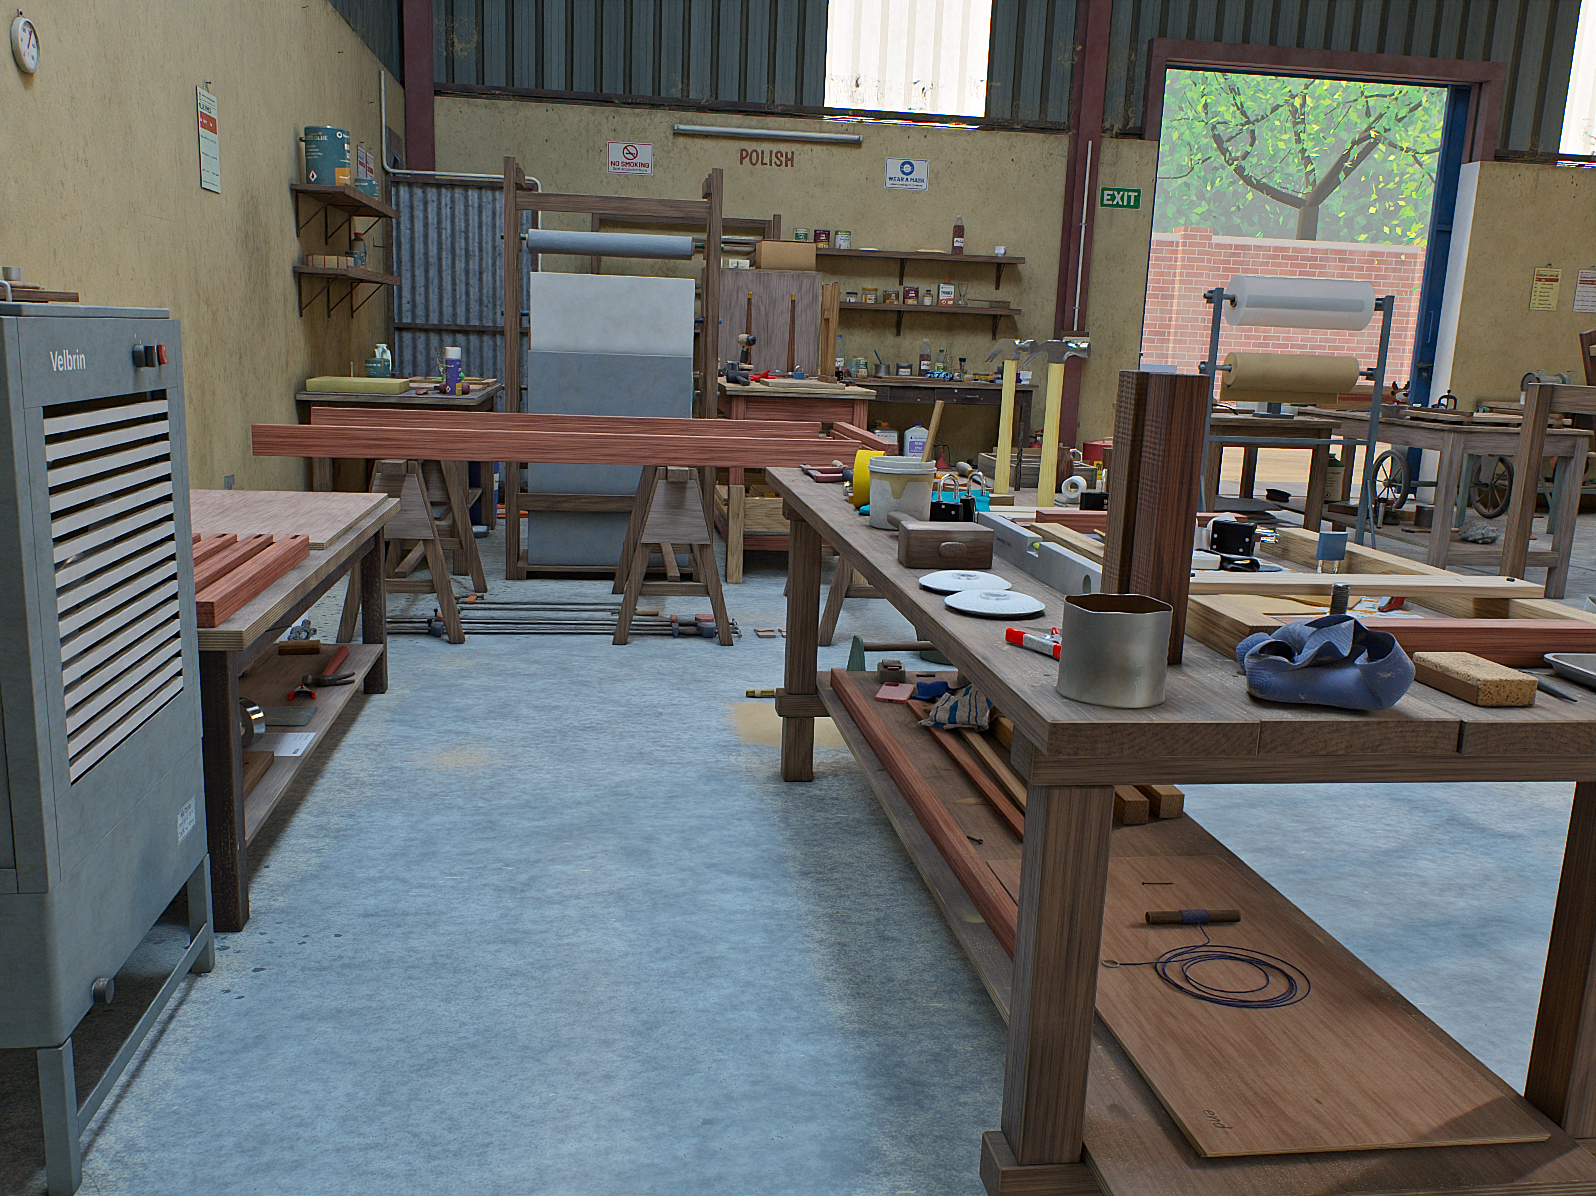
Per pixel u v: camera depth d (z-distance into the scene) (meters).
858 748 2.784
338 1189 1.693
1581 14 9.574
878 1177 1.760
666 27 8.762
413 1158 1.761
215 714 2.297
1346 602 1.565
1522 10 9.511
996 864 2.165
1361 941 2.525
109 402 2.011
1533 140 9.721
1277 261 15.877
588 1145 1.804
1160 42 9.100
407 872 2.668
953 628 1.549
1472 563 6.168
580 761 3.387
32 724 1.534
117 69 3.481
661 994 2.220
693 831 2.945
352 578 4.470
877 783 2.571
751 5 8.802
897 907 2.595
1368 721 1.235
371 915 2.470
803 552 3.177
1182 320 15.762
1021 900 1.421
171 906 2.475
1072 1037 1.400
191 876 2.193
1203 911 1.969
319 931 2.398
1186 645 1.509
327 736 3.507
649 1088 1.945
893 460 2.386
